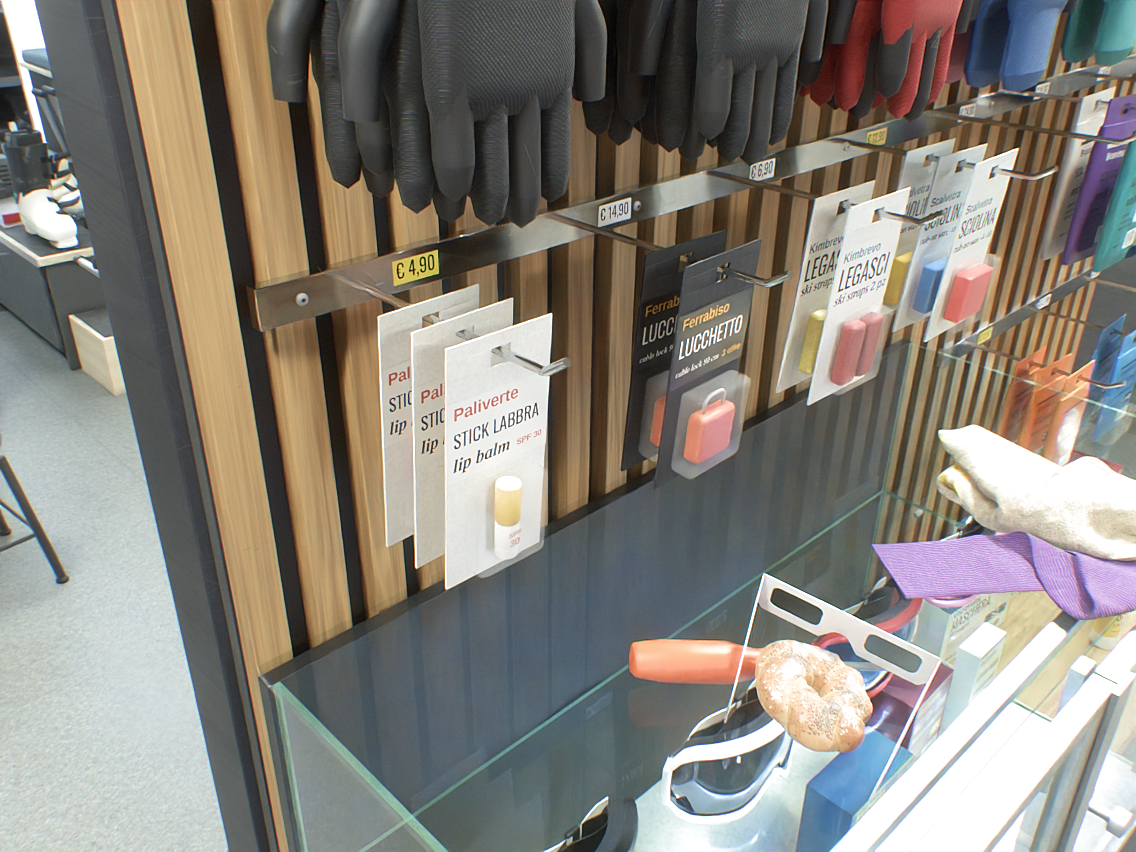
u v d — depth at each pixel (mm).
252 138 617
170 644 2272
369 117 491
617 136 721
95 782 1927
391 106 509
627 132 720
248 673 789
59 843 1806
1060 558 878
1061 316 1589
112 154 604
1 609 2378
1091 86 1519
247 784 858
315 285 671
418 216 725
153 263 640
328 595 794
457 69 473
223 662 793
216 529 725
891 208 853
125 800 1889
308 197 682
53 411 3260
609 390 953
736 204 990
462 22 465
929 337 1035
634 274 918
